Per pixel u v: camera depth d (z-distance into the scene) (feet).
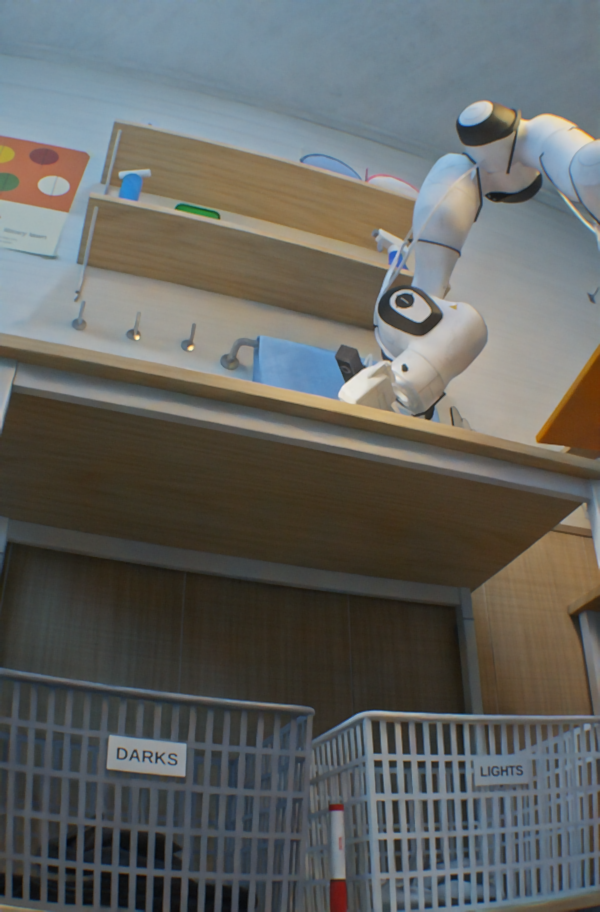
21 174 5.401
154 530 3.953
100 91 6.352
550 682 4.595
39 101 5.995
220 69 6.927
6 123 5.692
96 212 4.696
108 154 5.400
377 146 7.353
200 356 5.027
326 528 3.946
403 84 7.084
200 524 3.899
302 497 3.680
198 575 4.182
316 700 4.021
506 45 6.604
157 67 6.849
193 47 6.690
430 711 4.210
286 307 5.535
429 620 4.540
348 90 7.164
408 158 7.434
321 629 4.264
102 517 3.836
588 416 2.981
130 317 5.001
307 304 5.510
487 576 4.498
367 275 5.265
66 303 4.878
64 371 2.851
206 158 5.484
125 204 4.681
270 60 6.853
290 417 3.114
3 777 3.014
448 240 4.125
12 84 6.024
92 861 2.269
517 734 2.825
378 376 3.553
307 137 6.990
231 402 3.051
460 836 2.535
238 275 5.256
